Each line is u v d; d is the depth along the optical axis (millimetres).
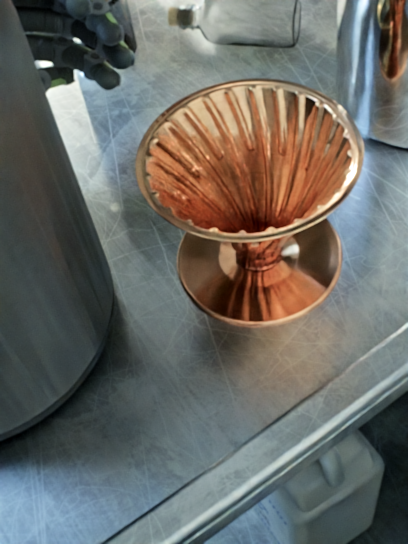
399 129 468
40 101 314
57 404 393
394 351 384
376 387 373
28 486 376
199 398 395
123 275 452
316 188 397
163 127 399
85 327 386
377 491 857
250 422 383
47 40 467
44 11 450
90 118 544
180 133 405
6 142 284
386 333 404
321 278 427
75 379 394
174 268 450
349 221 455
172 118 402
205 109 411
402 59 425
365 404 372
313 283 426
